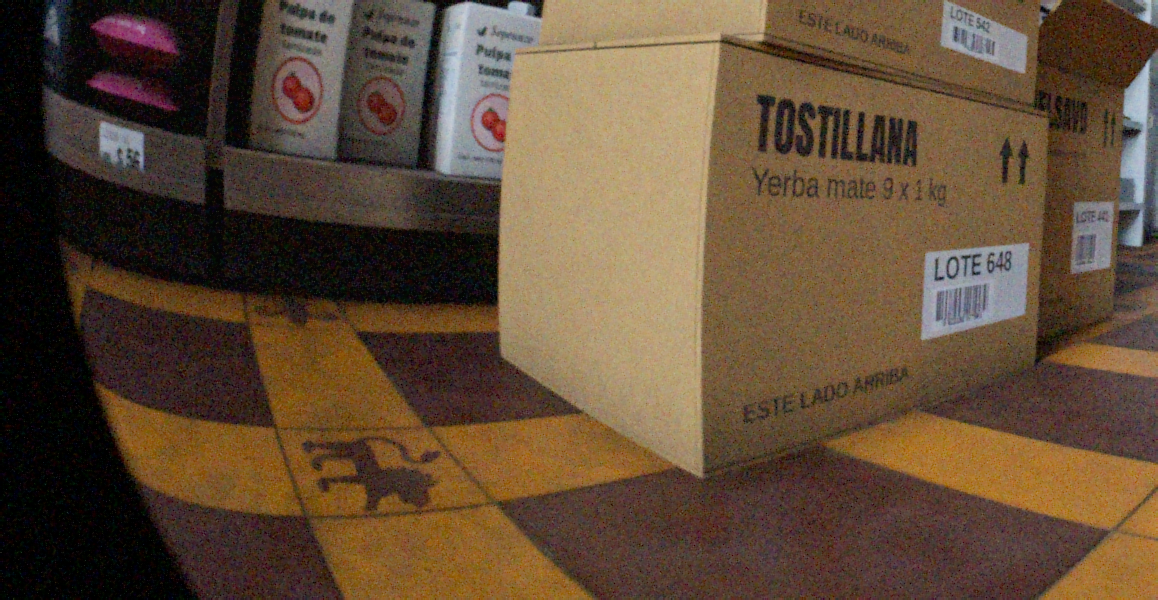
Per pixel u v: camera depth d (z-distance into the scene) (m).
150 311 0.185
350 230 0.464
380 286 0.485
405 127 0.539
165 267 0.262
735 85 0.361
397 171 0.475
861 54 0.448
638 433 0.346
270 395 0.215
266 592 0.082
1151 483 0.376
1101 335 0.794
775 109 0.385
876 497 0.334
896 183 0.477
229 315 0.273
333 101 0.430
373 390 0.290
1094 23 0.786
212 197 0.459
